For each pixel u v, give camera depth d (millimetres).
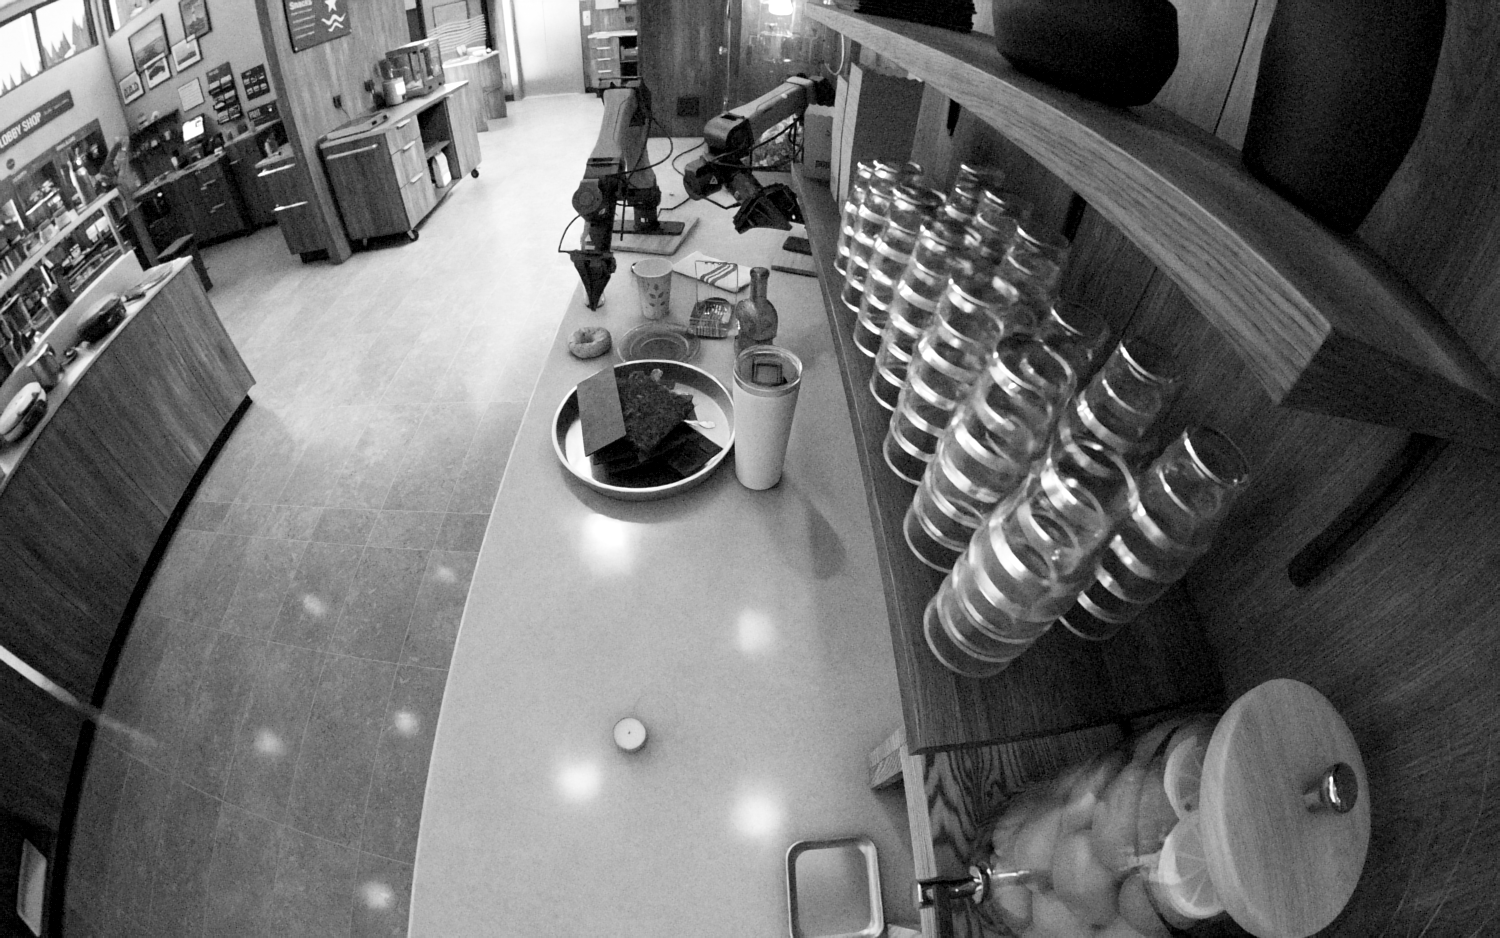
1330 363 76
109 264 1988
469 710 586
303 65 2210
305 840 1072
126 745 1055
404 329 2621
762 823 529
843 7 604
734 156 897
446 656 1521
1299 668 251
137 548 1401
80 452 1096
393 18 2959
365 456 2027
